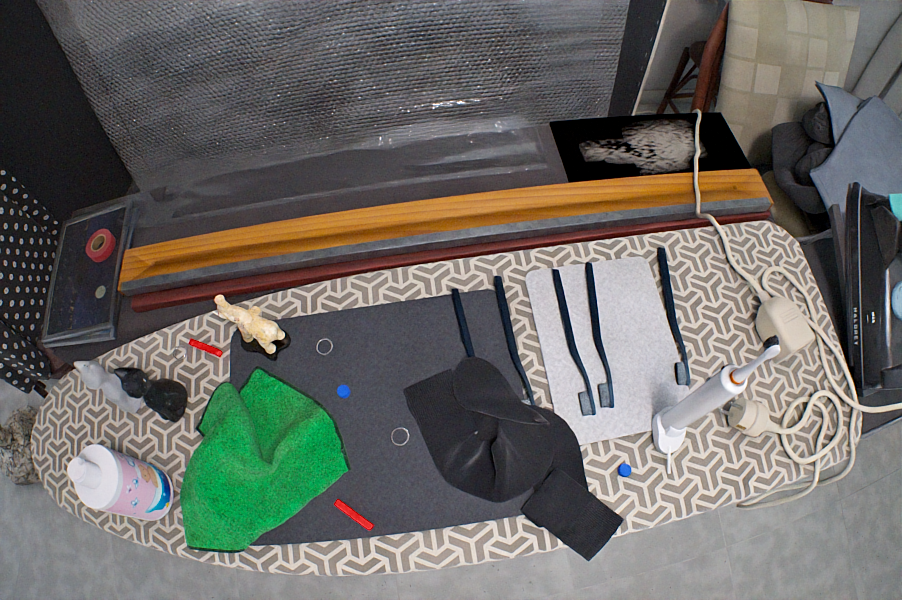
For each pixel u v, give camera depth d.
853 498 1.276
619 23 0.901
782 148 0.924
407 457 0.556
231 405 0.534
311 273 0.794
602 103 1.069
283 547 0.513
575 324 0.624
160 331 0.627
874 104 0.812
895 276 0.567
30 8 0.651
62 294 0.785
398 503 0.534
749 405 0.539
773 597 1.169
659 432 0.542
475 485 0.540
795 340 0.560
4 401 1.417
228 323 0.631
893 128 0.789
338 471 0.535
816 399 0.571
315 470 0.536
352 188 0.890
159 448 0.558
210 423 0.562
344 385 0.585
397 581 1.239
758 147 1.122
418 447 0.561
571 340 0.605
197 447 0.509
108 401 0.581
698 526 1.284
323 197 0.883
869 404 0.618
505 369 0.600
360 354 0.609
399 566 0.508
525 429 0.559
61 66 0.781
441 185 0.891
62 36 0.672
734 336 0.618
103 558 1.211
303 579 1.235
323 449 0.551
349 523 0.524
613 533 0.518
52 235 1.080
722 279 0.655
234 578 1.225
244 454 0.507
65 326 0.757
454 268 0.663
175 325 0.631
